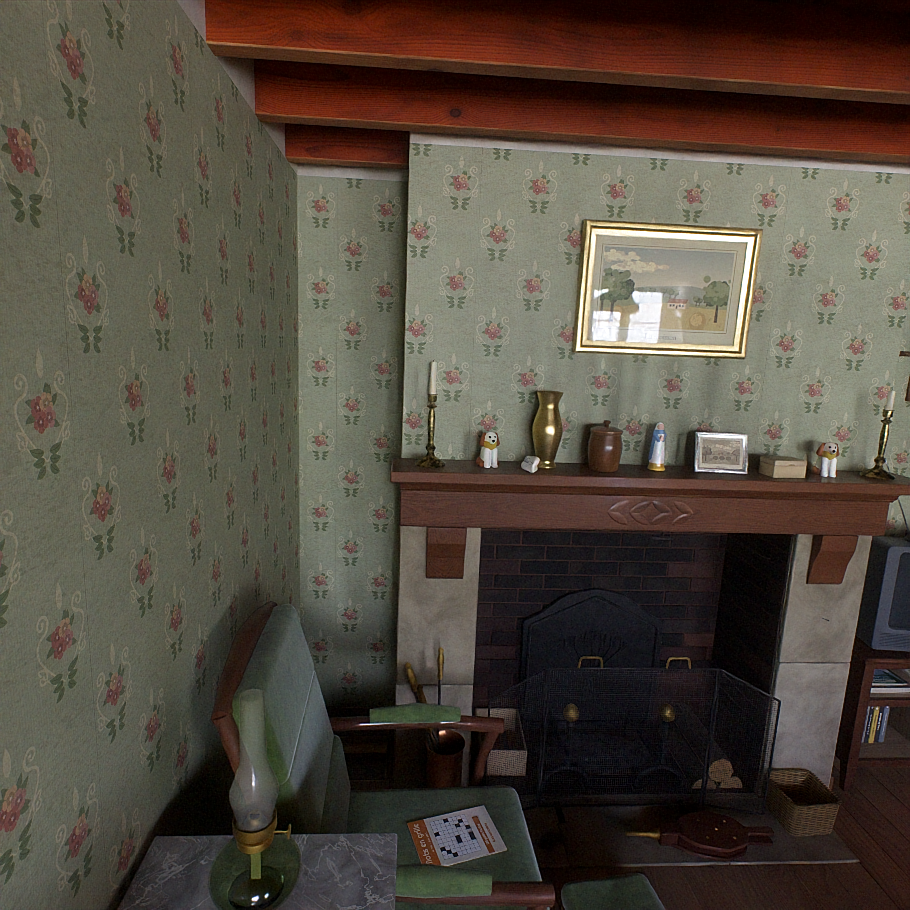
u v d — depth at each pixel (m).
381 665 2.821
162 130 1.137
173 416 1.227
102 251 0.932
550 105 1.814
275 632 1.530
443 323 2.082
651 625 2.807
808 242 2.105
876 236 2.116
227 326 1.566
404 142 2.203
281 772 1.286
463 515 2.132
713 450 2.120
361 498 2.669
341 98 1.777
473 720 1.897
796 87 1.456
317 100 1.774
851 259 2.125
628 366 2.148
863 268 2.133
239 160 1.630
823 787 2.366
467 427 2.153
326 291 2.499
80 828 0.915
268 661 1.394
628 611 2.777
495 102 1.804
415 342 2.088
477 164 1.994
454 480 1.943
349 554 2.713
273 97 1.766
